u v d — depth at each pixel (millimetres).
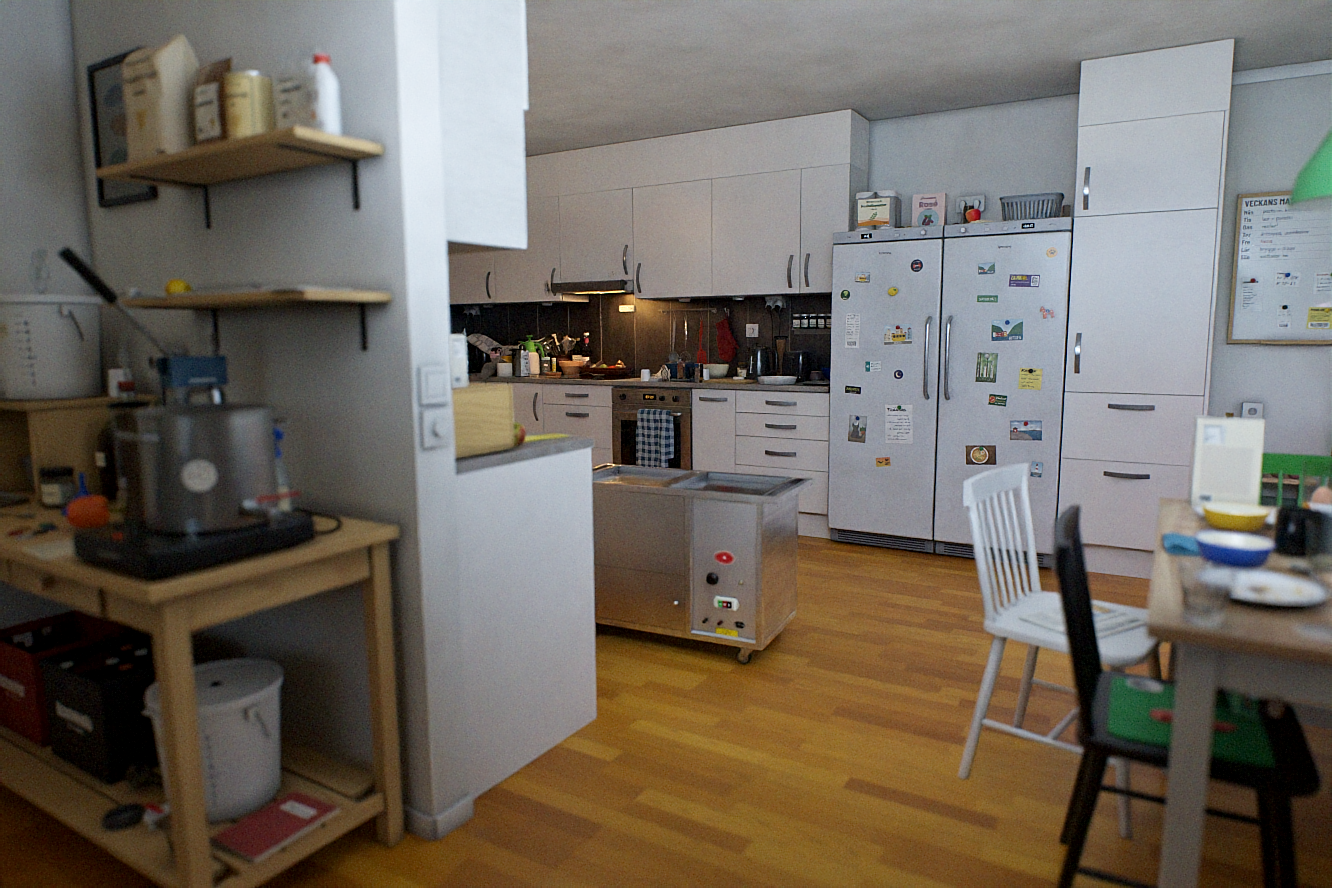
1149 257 3863
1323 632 1305
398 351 1891
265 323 2135
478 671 2180
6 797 2210
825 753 2427
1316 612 1393
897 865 1914
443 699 2024
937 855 1948
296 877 1884
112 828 1794
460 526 2092
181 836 1563
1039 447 4163
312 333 2042
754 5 3232
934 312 4351
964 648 3217
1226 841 1985
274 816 1827
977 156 4759
